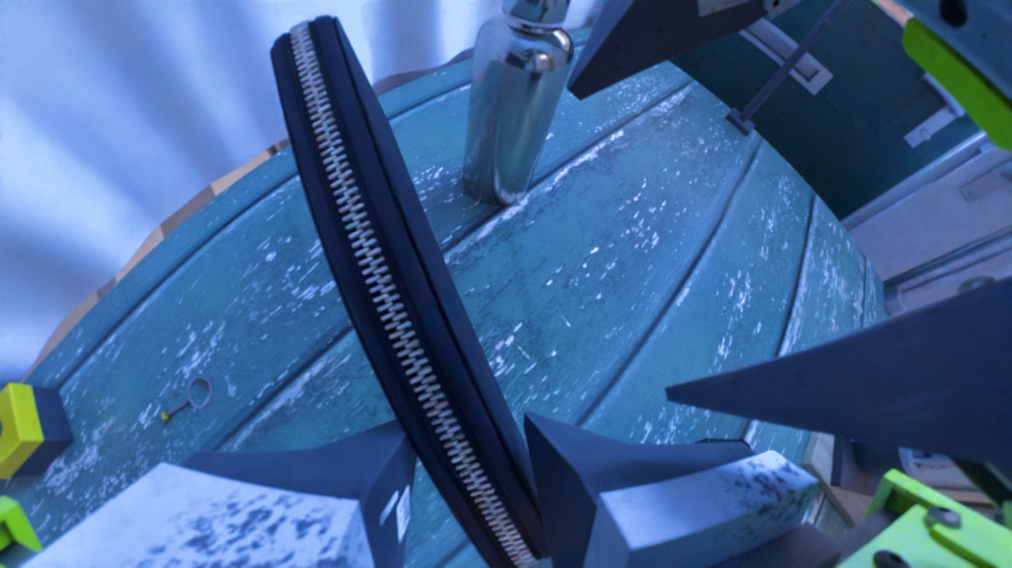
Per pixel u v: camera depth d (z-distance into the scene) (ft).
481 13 1.286
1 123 0.265
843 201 2.110
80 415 0.549
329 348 0.813
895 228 1.494
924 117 1.183
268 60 0.756
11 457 0.336
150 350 0.691
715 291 1.088
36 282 0.492
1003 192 0.761
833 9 0.820
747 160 1.500
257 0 0.580
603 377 0.902
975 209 0.938
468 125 0.829
